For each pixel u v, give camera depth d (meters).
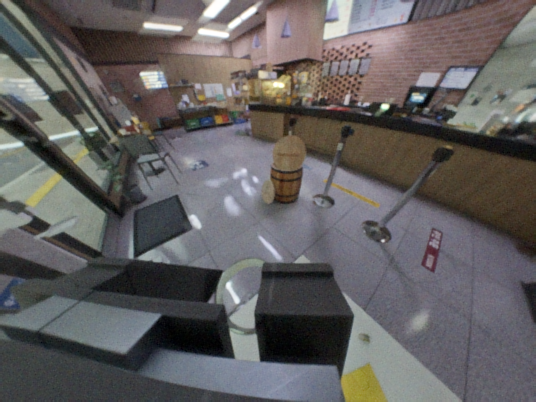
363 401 0.194
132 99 4.814
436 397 0.188
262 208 1.672
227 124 6.221
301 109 2.638
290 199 1.689
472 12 1.619
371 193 1.870
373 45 2.611
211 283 0.112
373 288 0.968
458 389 0.563
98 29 3.437
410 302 0.883
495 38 1.588
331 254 1.190
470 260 1.077
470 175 1.348
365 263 1.116
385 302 0.895
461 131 1.252
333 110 2.206
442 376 0.604
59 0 2.419
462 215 1.505
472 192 1.390
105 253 1.080
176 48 4.735
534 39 2.978
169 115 5.841
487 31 1.604
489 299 0.842
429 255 1.139
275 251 1.227
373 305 0.887
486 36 1.624
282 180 1.476
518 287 0.879
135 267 0.054
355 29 2.643
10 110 0.783
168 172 2.514
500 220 1.286
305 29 2.905
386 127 1.764
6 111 0.743
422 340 0.726
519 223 1.180
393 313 0.844
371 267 1.088
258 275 1.069
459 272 1.008
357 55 2.959
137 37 4.004
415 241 1.258
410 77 2.457
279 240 1.315
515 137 1.030
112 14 2.931
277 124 3.368
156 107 5.407
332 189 1.956
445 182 1.552
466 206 1.481
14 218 0.430
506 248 1.137
